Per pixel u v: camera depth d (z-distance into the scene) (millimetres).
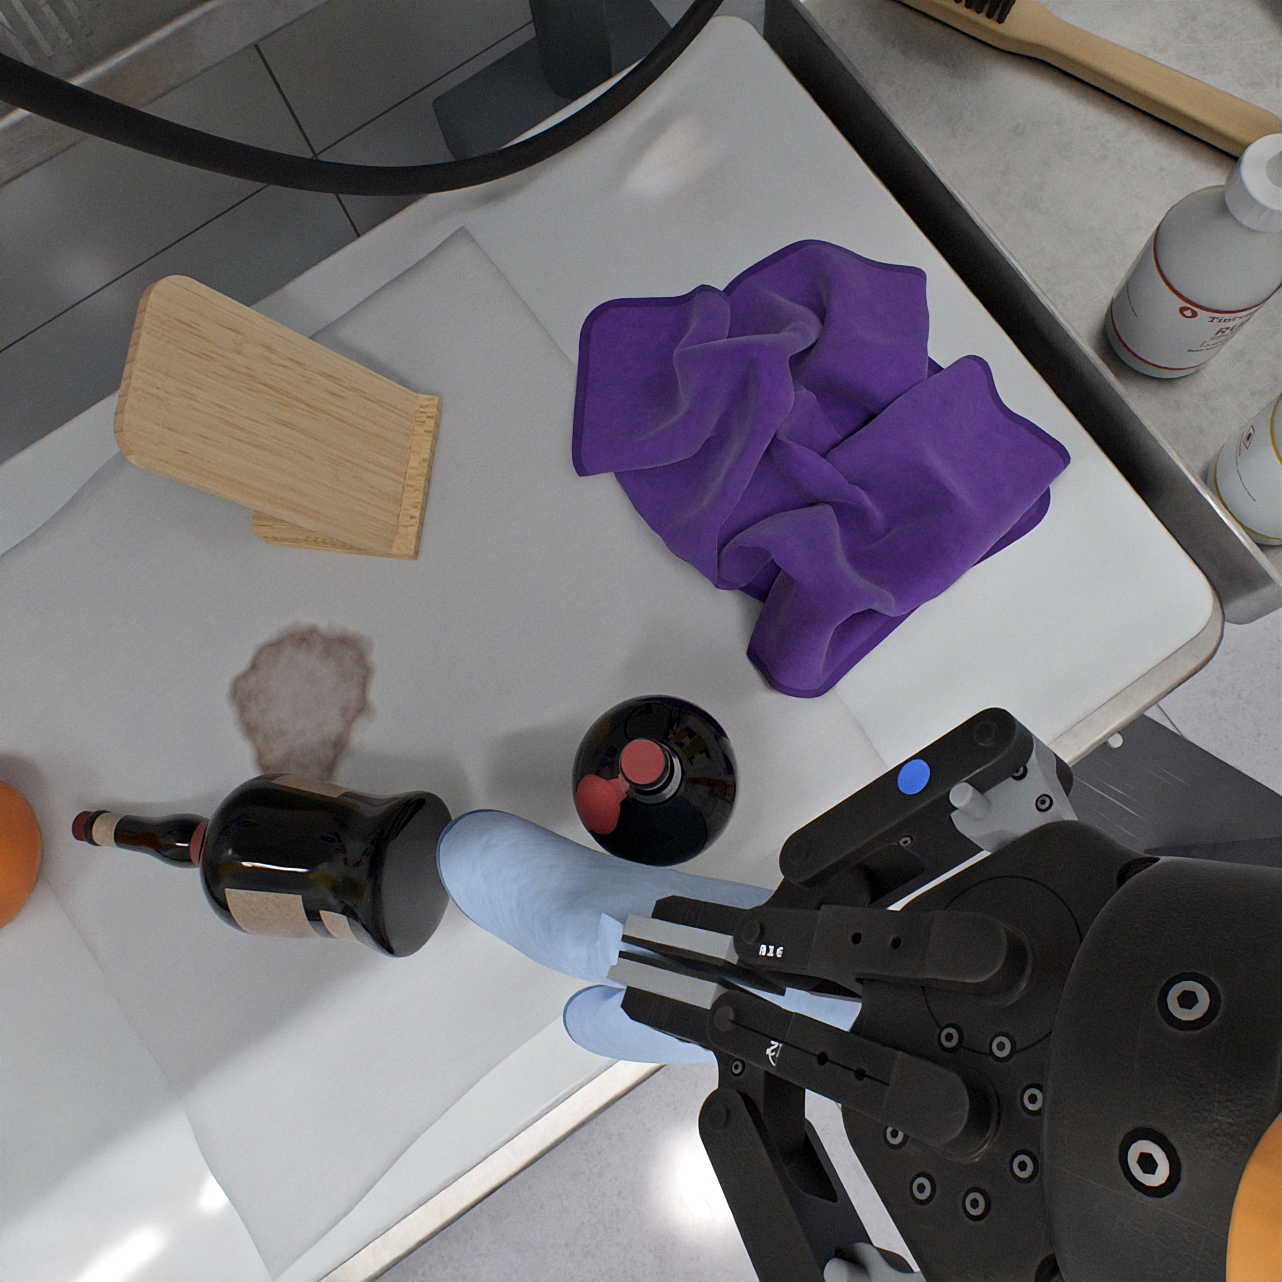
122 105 338
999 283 576
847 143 568
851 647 512
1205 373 584
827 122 570
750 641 511
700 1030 251
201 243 749
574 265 558
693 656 513
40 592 529
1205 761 1423
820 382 529
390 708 513
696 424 502
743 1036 236
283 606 524
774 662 498
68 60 433
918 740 504
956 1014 208
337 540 519
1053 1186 162
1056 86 621
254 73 663
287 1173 473
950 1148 191
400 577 525
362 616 522
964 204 564
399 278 558
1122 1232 155
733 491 492
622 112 575
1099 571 518
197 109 660
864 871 254
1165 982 160
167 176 687
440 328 550
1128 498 525
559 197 566
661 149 570
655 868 356
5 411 769
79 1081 484
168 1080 483
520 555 524
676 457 515
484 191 568
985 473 516
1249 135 596
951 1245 189
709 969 265
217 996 488
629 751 340
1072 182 609
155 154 354
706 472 523
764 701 508
